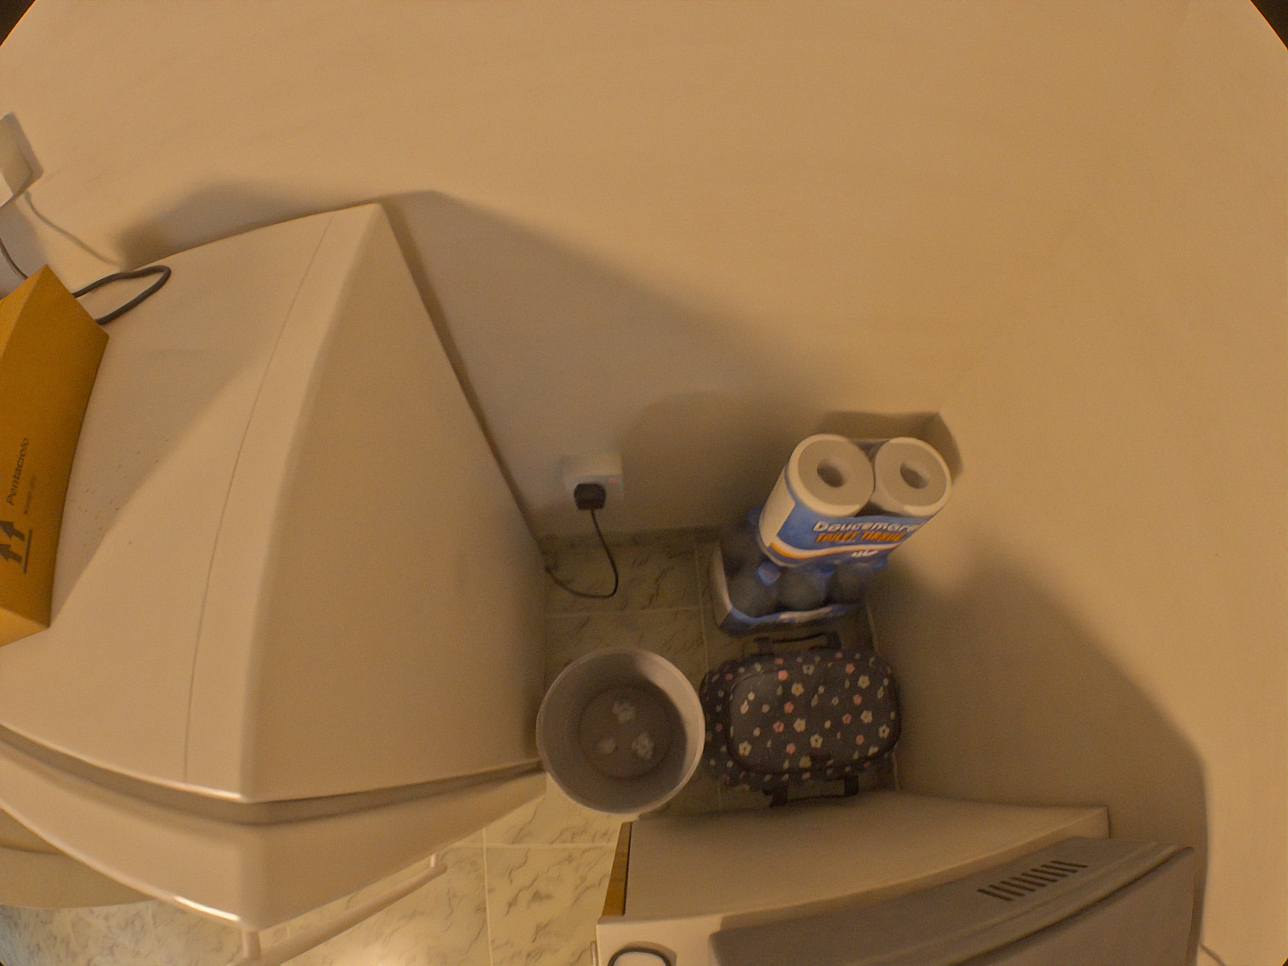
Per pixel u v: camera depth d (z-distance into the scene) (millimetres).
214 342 278
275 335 278
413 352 410
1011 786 534
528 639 836
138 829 161
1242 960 116
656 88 311
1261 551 233
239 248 320
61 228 280
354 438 309
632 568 1096
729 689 797
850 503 594
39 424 208
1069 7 205
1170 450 328
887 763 873
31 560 189
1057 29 227
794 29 269
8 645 185
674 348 572
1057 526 483
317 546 261
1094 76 252
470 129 326
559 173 370
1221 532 275
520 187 378
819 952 269
